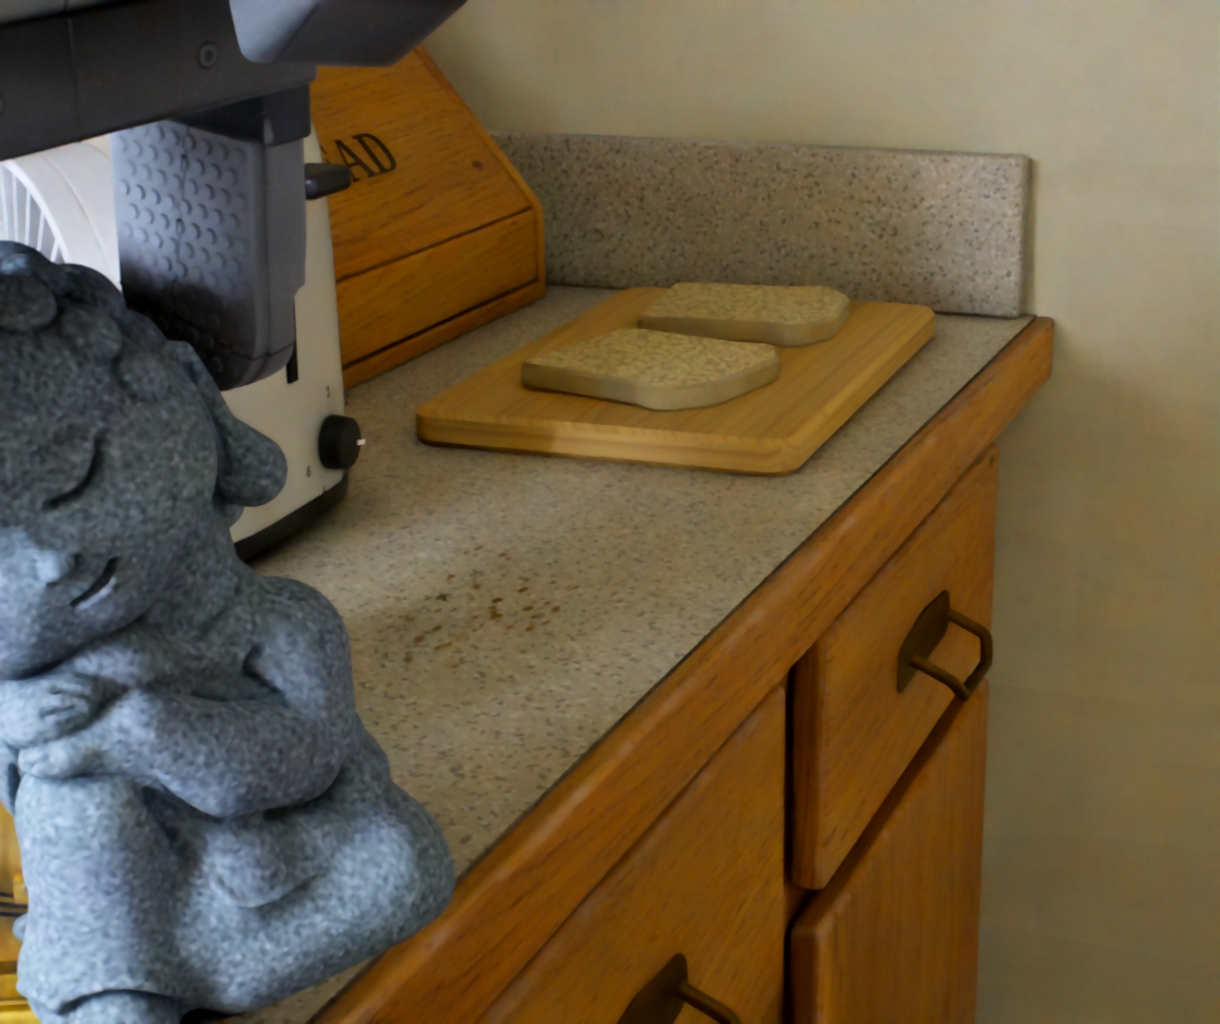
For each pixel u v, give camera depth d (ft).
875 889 3.763
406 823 1.382
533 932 2.163
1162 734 4.584
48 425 1.197
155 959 1.286
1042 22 4.265
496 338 4.261
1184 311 4.319
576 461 3.428
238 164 1.254
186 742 1.271
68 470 1.200
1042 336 4.298
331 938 1.338
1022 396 4.174
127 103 1.131
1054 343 4.436
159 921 1.289
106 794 1.260
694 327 3.951
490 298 4.383
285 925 1.325
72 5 1.089
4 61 1.061
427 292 4.120
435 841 1.393
